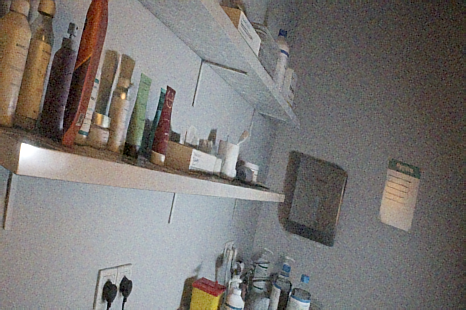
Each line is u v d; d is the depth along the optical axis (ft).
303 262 8.645
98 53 2.172
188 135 4.136
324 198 8.213
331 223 8.138
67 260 3.051
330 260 8.496
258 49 4.580
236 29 3.627
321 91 8.810
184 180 3.186
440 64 8.143
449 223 7.864
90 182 2.064
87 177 2.032
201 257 5.980
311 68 8.903
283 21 7.884
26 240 2.575
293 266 8.694
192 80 4.614
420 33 8.305
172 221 4.805
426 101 8.182
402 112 8.310
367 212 8.365
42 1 2.073
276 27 7.487
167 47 3.948
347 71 8.689
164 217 4.584
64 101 2.272
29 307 2.683
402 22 8.429
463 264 7.706
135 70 3.506
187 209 5.164
